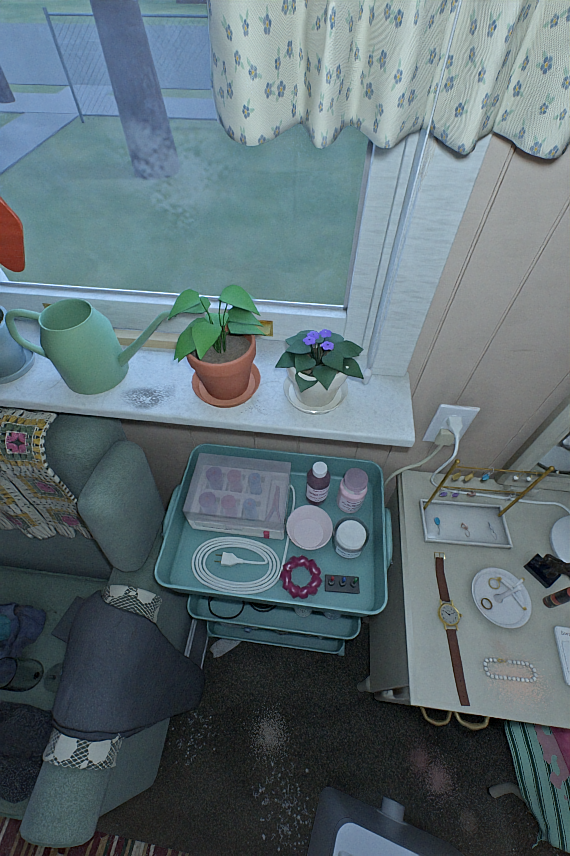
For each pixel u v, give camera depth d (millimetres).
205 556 792
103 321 580
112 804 759
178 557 796
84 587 1032
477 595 714
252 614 1004
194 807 1090
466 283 510
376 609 692
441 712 1215
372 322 618
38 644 949
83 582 1041
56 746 686
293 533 816
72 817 643
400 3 257
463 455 824
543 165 397
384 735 1182
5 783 781
